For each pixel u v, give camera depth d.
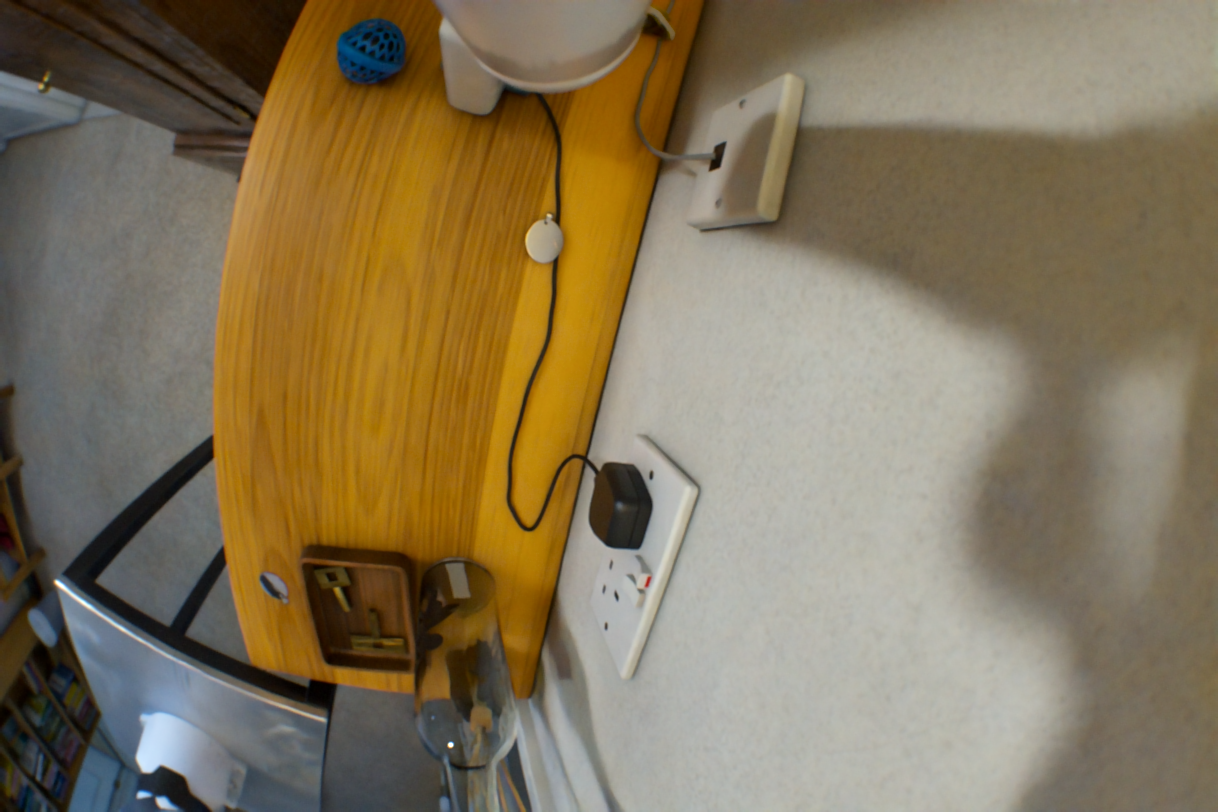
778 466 0.189
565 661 0.404
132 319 0.892
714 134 0.259
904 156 0.138
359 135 0.292
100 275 0.794
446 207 0.333
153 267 0.886
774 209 0.208
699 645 0.215
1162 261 0.053
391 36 0.239
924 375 0.128
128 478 0.988
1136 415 0.061
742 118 0.229
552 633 0.457
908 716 0.102
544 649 0.478
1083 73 0.063
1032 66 0.080
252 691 0.346
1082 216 0.075
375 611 0.398
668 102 0.360
